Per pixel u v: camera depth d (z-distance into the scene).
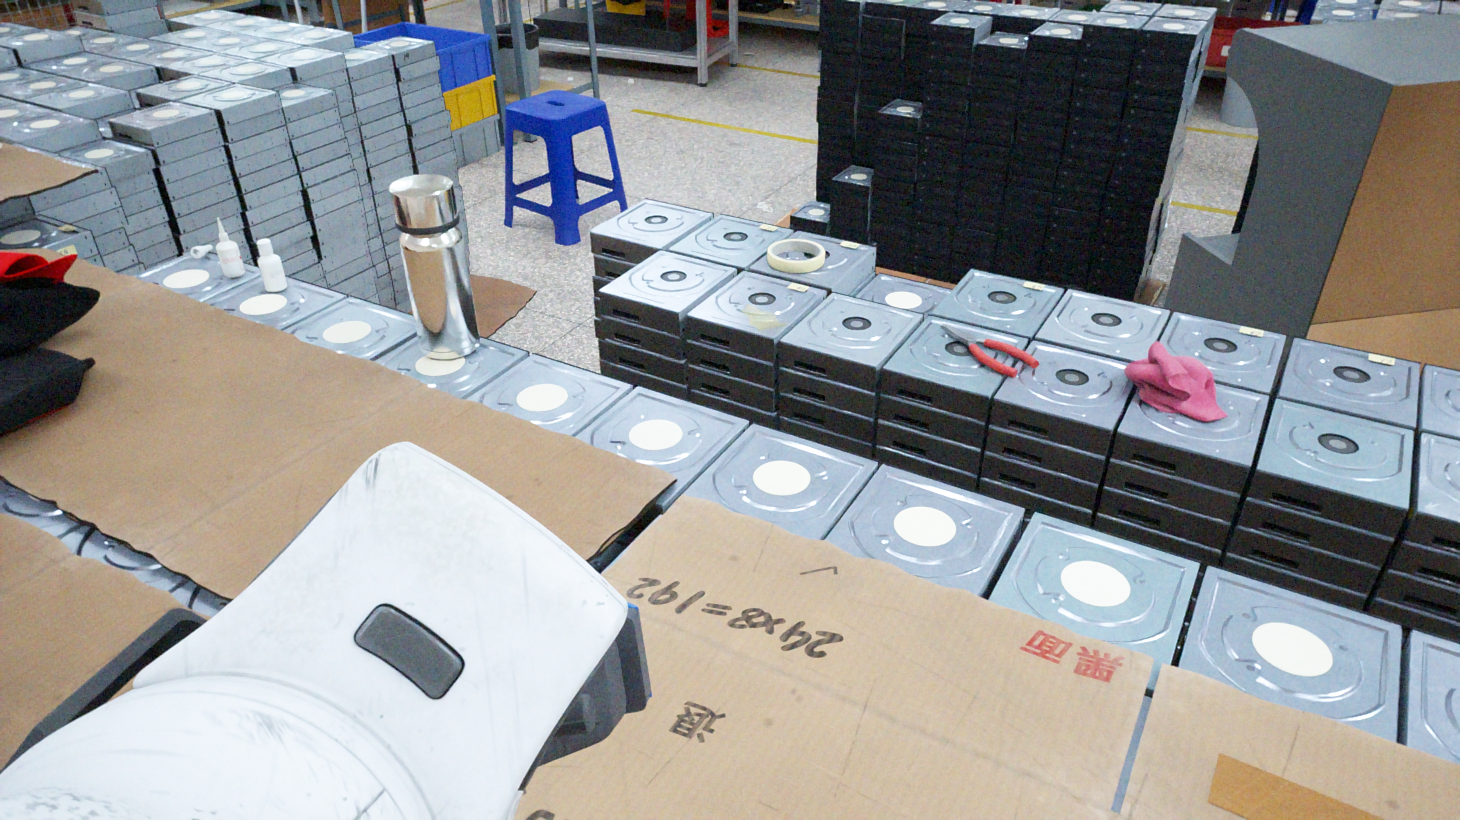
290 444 1.046
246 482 0.992
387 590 0.205
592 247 1.756
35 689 0.781
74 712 0.197
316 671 0.201
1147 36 2.871
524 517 0.220
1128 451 1.231
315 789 0.178
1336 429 1.222
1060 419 1.256
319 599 0.203
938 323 1.456
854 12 3.443
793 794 0.701
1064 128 3.102
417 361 1.205
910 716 0.755
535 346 3.210
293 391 1.133
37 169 1.715
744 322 1.459
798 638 0.821
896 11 3.378
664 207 1.831
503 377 1.175
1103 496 1.278
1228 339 1.405
